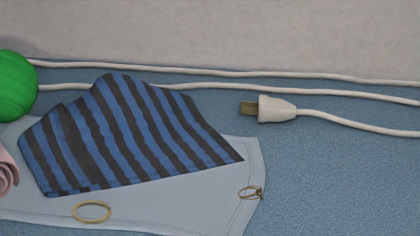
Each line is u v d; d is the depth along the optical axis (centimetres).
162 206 75.1
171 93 89.0
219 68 105.0
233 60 104.5
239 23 102.4
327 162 82.5
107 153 81.4
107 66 95.9
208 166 80.4
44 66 95.5
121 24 102.9
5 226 71.8
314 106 91.4
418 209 76.7
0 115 82.5
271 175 80.2
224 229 72.8
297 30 102.5
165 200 75.9
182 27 102.8
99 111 84.6
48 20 103.0
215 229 72.8
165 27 102.9
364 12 101.2
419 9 100.8
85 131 83.1
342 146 85.0
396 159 83.5
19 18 103.0
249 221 74.1
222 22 102.4
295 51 103.7
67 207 74.2
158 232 72.0
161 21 102.6
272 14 101.7
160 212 74.4
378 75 104.6
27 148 80.1
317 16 101.6
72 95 90.8
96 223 72.4
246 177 79.5
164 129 84.8
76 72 95.1
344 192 78.4
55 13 102.6
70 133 82.7
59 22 103.1
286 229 73.5
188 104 88.7
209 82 93.4
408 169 82.1
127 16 102.5
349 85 95.7
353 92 93.3
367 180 80.2
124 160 80.5
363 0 100.5
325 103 92.0
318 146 84.8
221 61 104.6
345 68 104.4
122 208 74.6
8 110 82.3
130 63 97.8
